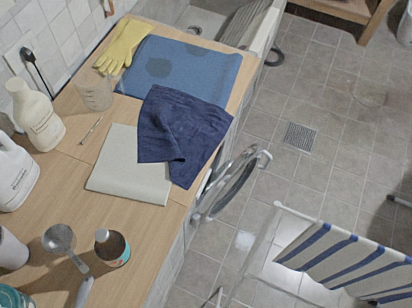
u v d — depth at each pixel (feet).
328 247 2.172
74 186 3.347
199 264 5.894
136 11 4.886
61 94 3.881
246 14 5.677
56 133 3.453
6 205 3.057
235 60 4.123
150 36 4.353
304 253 2.393
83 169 3.439
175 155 3.467
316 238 2.059
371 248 1.877
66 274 2.952
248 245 6.085
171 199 3.321
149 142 3.602
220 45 4.351
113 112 3.789
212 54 4.237
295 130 7.298
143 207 3.271
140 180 3.393
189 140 3.643
